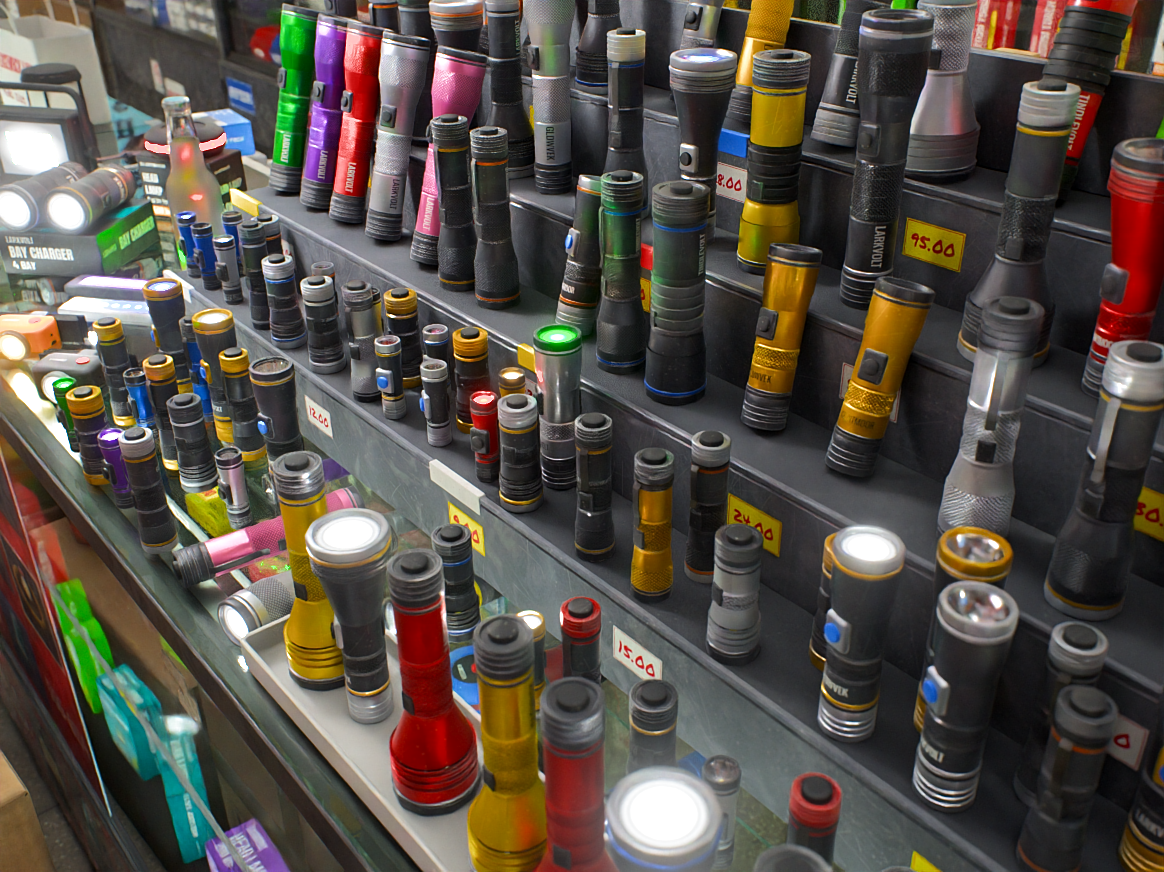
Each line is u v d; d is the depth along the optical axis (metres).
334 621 0.635
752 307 0.724
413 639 0.559
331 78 1.033
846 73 0.751
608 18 0.908
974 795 0.528
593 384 0.751
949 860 0.512
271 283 0.943
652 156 0.870
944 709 0.499
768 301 0.675
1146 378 0.483
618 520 0.736
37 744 1.741
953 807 0.523
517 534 0.727
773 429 0.693
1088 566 0.529
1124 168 0.540
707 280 0.750
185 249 1.096
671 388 0.729
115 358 0.960
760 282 0.744
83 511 0.884
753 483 0.655
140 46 4.716
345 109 1.006
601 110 0.899
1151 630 0.536
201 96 4.348
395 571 0.549
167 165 1.425
